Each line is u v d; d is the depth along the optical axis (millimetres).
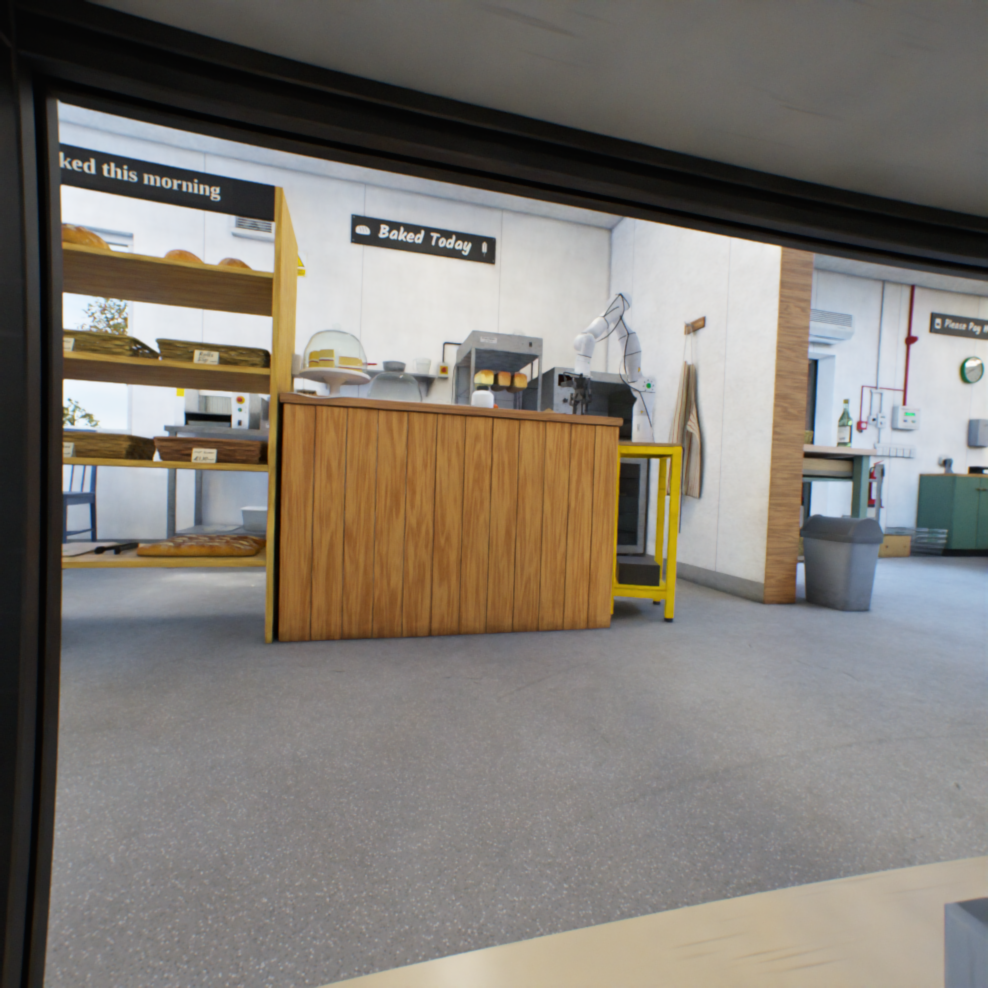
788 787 1024
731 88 317
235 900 707
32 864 309
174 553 1780
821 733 1262
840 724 1316
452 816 897
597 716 1315
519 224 4291
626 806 943
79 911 691
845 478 3180
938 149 371
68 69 282
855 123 346
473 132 344
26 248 278
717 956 401
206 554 1804
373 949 640
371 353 4013
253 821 866
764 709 1389
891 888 481
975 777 1104
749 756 1138
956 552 5421
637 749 1153
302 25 285
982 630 2355
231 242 3714
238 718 1230
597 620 2144
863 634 2191
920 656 1918
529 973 380
